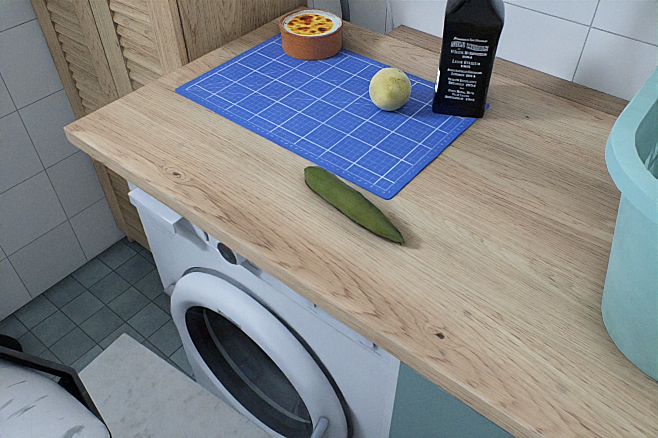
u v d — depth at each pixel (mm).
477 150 845
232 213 748
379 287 658
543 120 901
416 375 619
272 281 862
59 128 1578
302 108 923
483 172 808
